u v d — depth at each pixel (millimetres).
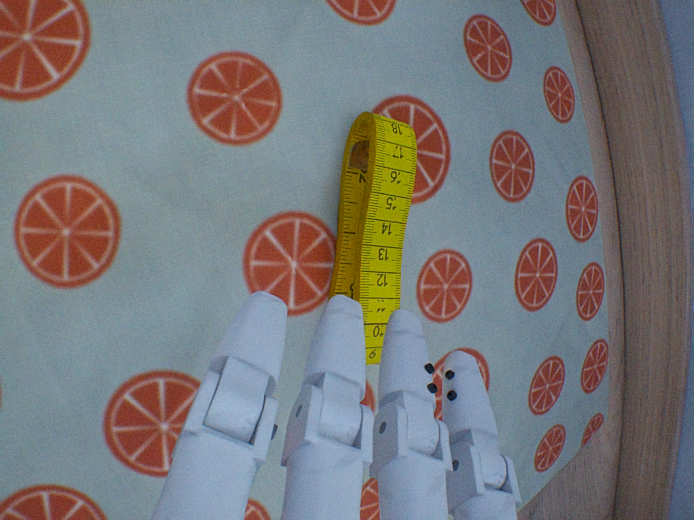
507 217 229
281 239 164
